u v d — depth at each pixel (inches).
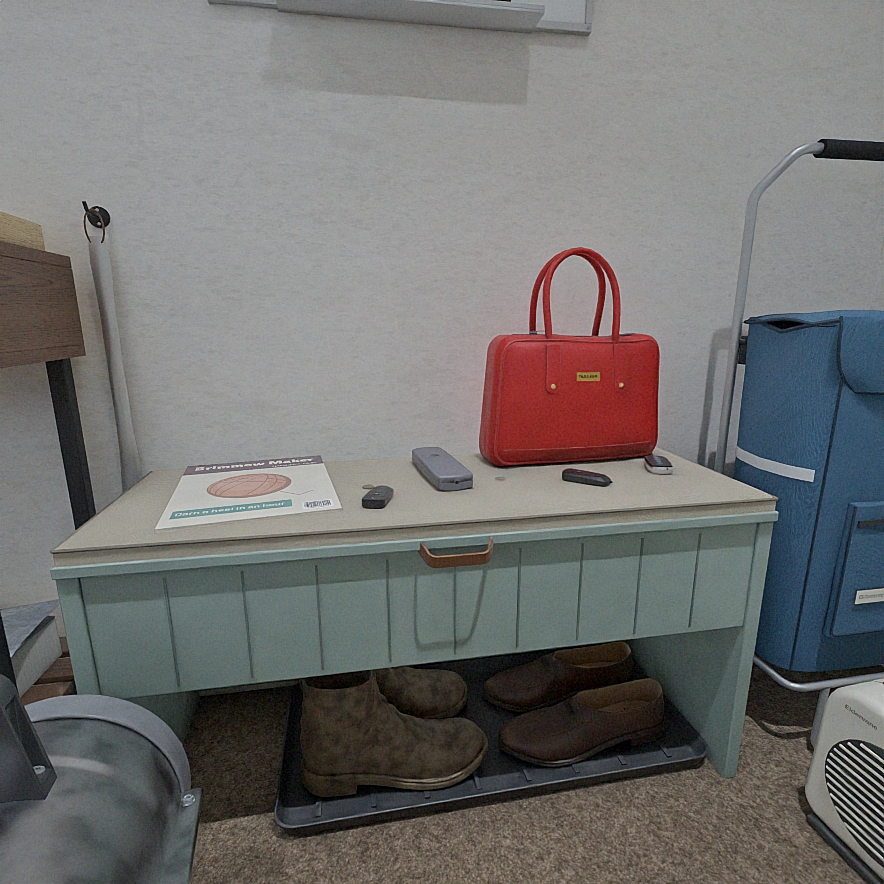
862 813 26.60
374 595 25.84
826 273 41.64
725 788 31.92
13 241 27.60
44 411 34.20
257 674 25.72
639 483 29.72
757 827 29.47
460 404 38.89
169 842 19.68
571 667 38.49
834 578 32.01
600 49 35.03
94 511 34.62
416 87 33.66
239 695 40.08
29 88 30.25
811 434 30.69
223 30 31.21
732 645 31.25
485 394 33.78
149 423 35.48
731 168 38.40
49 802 16.73
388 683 36.31
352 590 25.58
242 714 38.15
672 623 29.36
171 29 30.77
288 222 34.16
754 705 38.68
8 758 16.34
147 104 31.39
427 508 26.19
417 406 38.36
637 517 27.14
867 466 30.39
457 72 33.87
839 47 37.75
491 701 38.22
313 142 33.36
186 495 28.00
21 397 33.79
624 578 28.13
